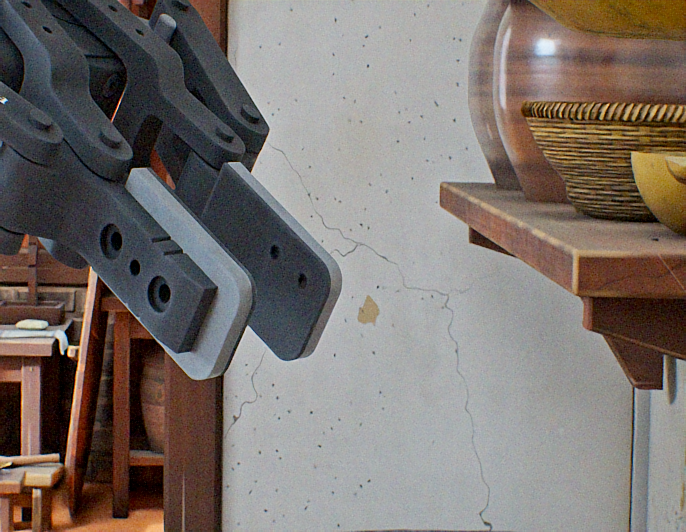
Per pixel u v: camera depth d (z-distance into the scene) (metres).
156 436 5.864
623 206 1.553
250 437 2.304
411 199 2.294
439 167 2.293
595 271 1.253
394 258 2.298
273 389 2.302
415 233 2.297
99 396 6.286
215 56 0.521
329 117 2.286
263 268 0.470
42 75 0.453
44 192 0.436
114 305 5.727
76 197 0.441
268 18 2.277
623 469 2.321
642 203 1.546
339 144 2.288
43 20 0.464
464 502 2.317
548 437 2.316
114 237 0.444
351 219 2.293
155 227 0.440
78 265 0.451
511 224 1.573
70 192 0.440
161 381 5.827
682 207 1.368
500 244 1.649
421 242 2.298
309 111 2.285
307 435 2.306
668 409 2.194
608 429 2.318
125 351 5.765
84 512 5.861
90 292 5.521
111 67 0.485
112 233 0.443
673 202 1.370
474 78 2.069
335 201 2.292
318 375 2.303
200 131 0.480
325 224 2.293
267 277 0.470
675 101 1.783
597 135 1.528
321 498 2.311
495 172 2.081
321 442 2.307
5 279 6.265
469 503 2.317
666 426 2.203
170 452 2.287
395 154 2.291
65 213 0.442
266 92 2.282
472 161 2.294
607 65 1.760
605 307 1.343
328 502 2.312
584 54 1.763
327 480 2.310
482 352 2.307
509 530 2.321
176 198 0.446
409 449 2.311
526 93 1.794
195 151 0.482
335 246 2.295
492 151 2.066
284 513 2.311
